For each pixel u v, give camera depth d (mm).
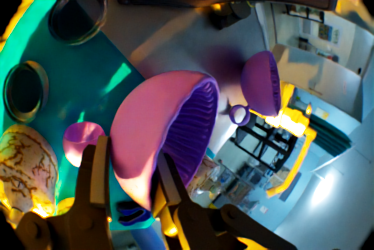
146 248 1356
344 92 982
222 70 156
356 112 786
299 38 3620
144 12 69
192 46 112
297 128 472
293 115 476
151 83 56
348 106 905
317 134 1458
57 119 59
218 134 225
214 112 120
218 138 232
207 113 126
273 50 1993
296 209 2653
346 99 945
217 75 155
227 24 105
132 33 73
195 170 124
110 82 81
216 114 120
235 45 150
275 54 1937
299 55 1646
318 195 1893
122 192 136
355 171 859
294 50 1735
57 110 58
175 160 131
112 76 80
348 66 2101
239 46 156
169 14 81
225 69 159
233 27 131
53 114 56
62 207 68
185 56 114
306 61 1534
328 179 1830
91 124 78
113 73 79
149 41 85
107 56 70
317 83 1327
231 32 134
